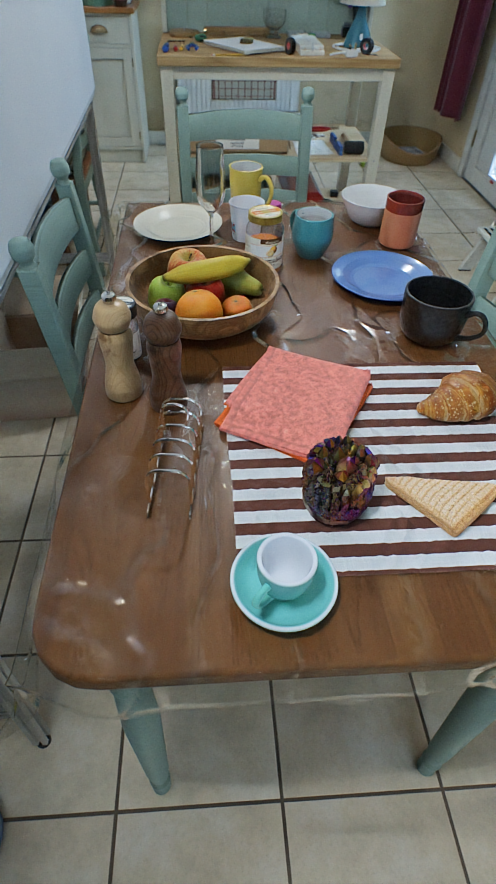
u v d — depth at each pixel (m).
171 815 1.076
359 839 1.054
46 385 1.798
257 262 1.015
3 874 1.005
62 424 1.876
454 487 0.685
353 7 2.498
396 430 0.788
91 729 1.185
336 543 0.645
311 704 1.232
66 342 1.009
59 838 1.046
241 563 0.601
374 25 3.672
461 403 0.780
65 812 1.076
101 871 1.011
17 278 2.035
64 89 1.460
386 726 1.202
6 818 1.068
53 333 0.985
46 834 1.050
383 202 1.329
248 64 2.208
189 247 1.040
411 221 1.162
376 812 1.086
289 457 0.745
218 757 1.151
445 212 3.280
